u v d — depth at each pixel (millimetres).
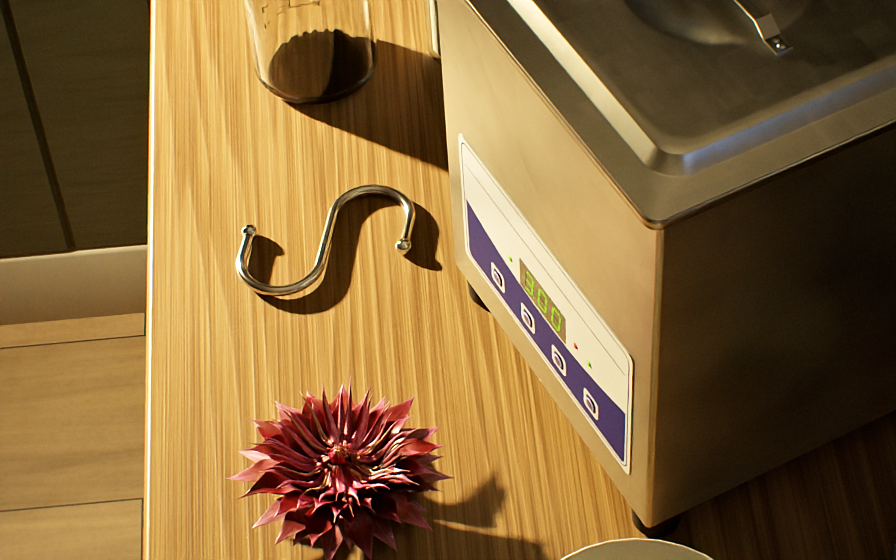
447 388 958
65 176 1831
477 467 929
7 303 1949
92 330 1963
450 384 959
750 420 863
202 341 982
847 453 924
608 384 854
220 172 1050
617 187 745
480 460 931
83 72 1740
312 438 915
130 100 1768
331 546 896
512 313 932
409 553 903
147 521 921
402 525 912
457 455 934
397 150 1053
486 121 862
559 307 871
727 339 812
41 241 1891
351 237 1018
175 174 1050
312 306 992
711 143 745
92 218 1874
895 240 821
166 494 928
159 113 1078
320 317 988
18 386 1925
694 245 758
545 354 912
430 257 1008
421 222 1022
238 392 962
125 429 1888
